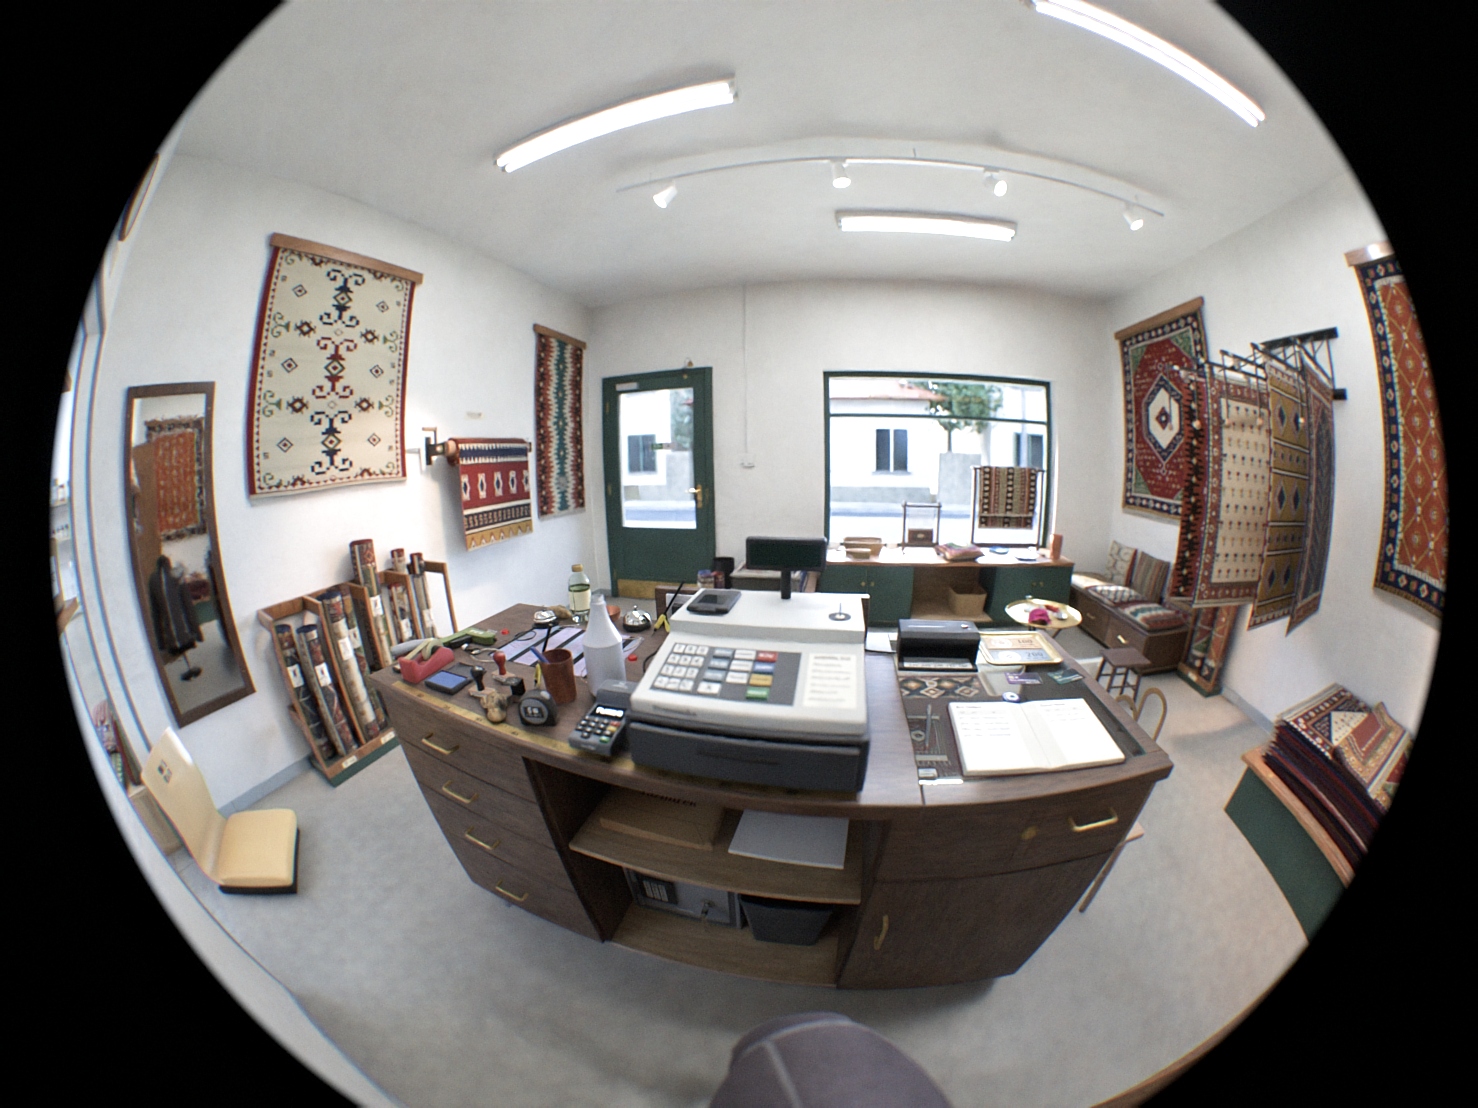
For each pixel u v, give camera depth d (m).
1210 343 1.547
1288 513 0.791
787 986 0.703
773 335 3.578
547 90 1.001
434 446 2.087
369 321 1.554
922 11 0.613
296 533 1.278
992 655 0.908
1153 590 2.333
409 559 2.046
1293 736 0.470
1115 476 3.064
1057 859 0.464
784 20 0.764
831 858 0.688
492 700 0.693
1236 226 0.874
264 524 1.085
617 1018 0.555
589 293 3.483
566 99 1.090
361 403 1.615
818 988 0.687
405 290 1.748
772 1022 0.216
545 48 0.754
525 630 1.123
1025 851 0.475
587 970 0.705
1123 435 2.882
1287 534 0.803
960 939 0.529
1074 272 2.427
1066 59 0.581
